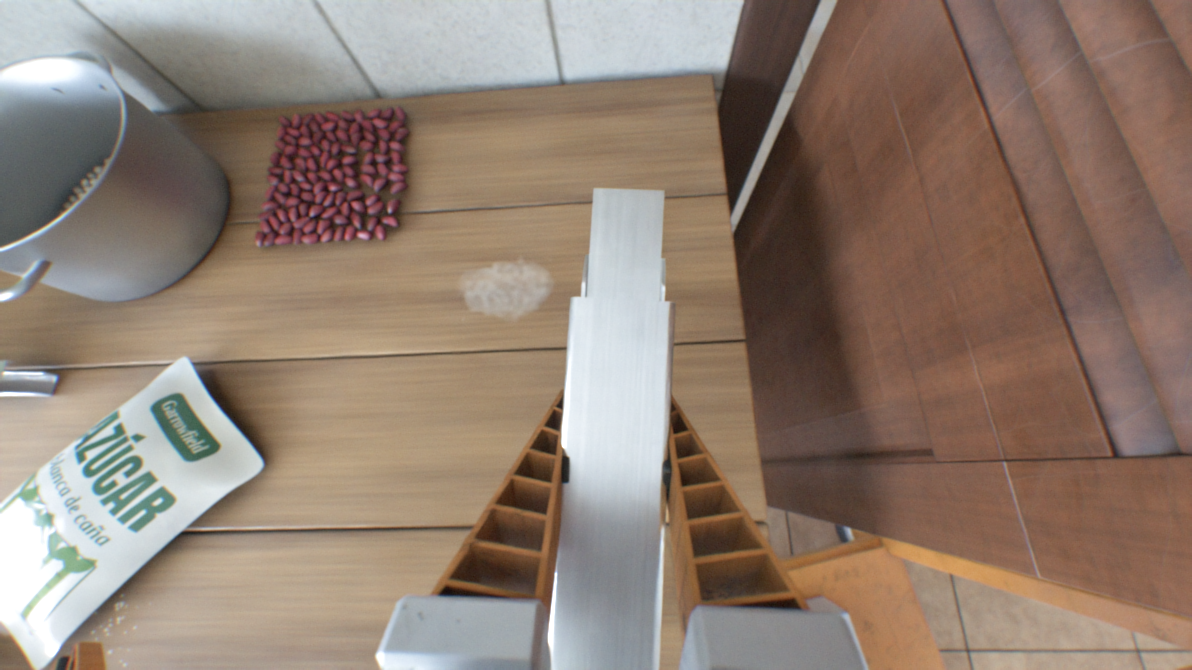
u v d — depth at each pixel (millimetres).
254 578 363
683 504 109
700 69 483
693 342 395
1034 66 226
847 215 413
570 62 470
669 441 128
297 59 460
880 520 391
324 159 463
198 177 431
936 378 308
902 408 356
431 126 478
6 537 342
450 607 85
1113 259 197
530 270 423
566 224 434
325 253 443
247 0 402
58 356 432
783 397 605
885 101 341
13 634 350
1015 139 241
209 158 463
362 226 441
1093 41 198
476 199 449
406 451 383
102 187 355
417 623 83
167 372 401
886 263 355
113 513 342
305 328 422
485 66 473
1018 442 248
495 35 440
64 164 461
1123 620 444
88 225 360
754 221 666
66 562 334
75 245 364
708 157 444
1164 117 179
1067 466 221
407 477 377
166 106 513
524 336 405
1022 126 240
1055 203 226
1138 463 191
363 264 437
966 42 266
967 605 999
